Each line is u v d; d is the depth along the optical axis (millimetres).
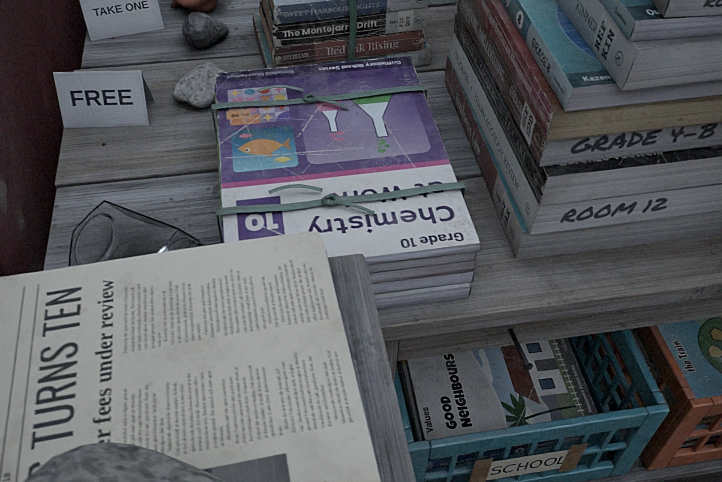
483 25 673
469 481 967
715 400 924
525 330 688
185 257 386
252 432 318
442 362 1074
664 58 497
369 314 391
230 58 864
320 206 598
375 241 572
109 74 749
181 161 739
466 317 615
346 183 617
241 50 876
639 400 1131
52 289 371
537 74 559
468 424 1007
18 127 770
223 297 368
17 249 724
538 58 564
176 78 835
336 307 366
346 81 716
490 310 617
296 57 806
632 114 546
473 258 587
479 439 882
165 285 373
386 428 346
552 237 643
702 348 1148
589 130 551
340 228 581
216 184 717
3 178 708
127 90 758
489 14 641
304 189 612
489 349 1091
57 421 321
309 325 358
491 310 617
